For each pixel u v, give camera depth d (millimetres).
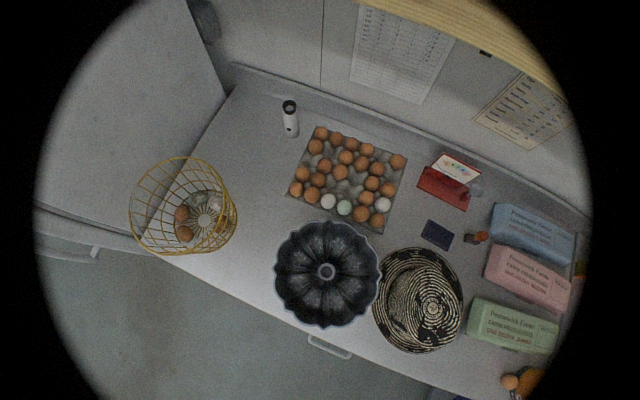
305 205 718
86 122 420
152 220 704
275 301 651
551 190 635
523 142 545
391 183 676
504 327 568
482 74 453
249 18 565
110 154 508
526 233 630
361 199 671
